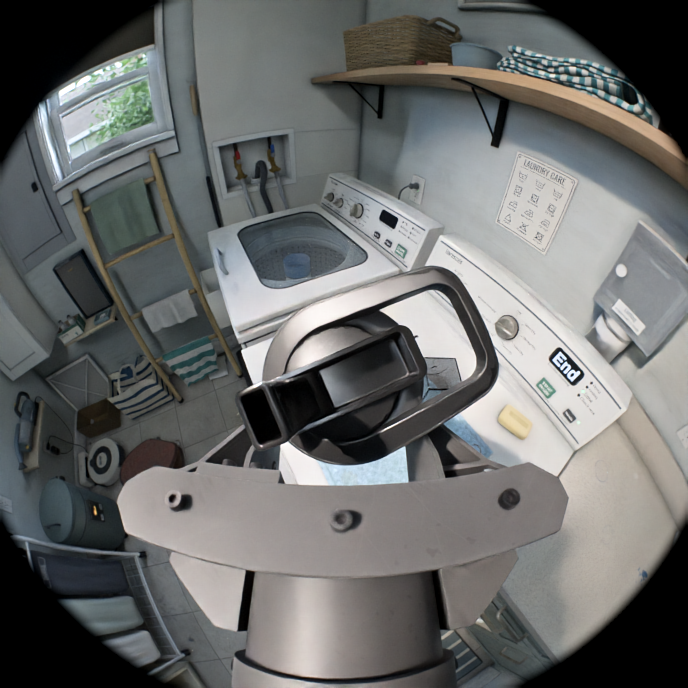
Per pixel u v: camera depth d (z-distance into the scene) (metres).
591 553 0.279
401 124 0.824
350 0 0.463
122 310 0.988
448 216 0.873
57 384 1.029
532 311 0.524
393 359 0.104
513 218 0.640
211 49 0.474
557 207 0.497
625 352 0.443
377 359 0.104
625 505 0.324
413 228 0.780
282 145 1.006
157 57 0.418
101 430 1.229
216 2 0.304
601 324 0.432
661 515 0.254
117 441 1.240
